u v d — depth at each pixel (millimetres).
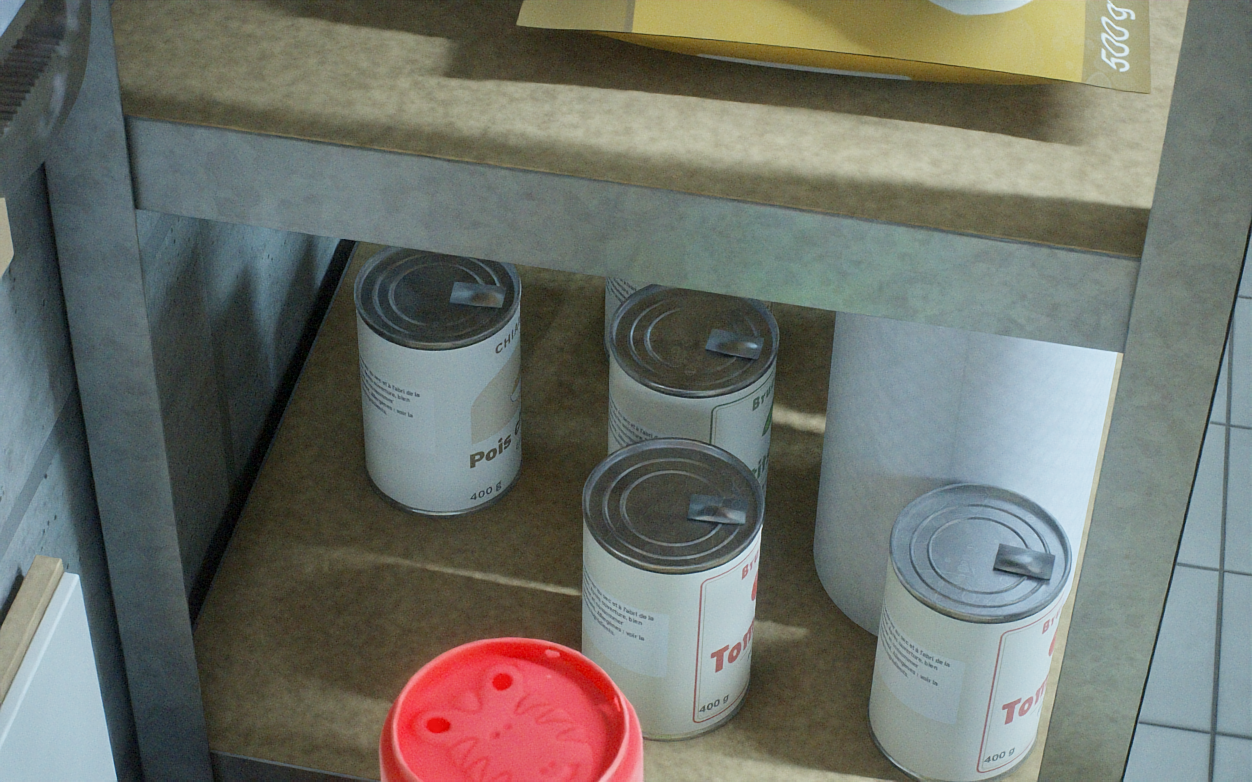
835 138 902
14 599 960
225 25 945
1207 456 2525
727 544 1084
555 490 1256
